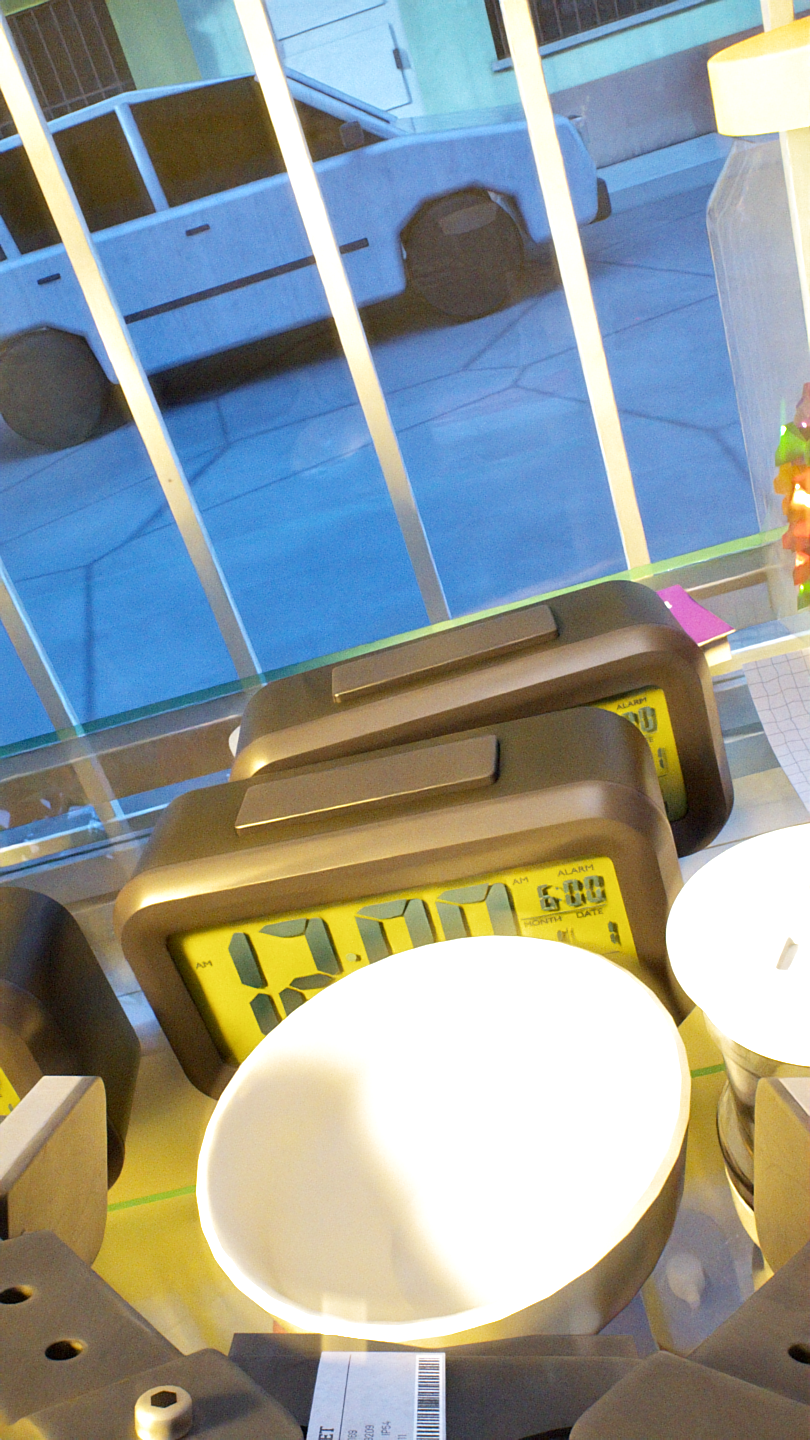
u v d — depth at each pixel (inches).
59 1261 3.75
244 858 11.43
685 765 13.61
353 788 11.75
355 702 13.51
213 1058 12.50
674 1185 8.84
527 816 10.81
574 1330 8.52
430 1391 3.46
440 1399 3.43
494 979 11.33
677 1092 9.14
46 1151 5.29
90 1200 5.98
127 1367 3.19
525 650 13.39
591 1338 3.82
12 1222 4.85
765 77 13.72
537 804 10.83
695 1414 2.82
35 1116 5.57
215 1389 2.92
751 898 8.04
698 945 7.82
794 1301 3.50
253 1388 2.93
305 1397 3.46
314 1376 3.56
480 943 11.27
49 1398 3.06
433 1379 3.52
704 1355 3.23
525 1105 11.24
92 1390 3.08
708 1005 7.43
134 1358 3.23
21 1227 4.96
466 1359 3.65
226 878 11.39
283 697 14.19
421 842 10.99
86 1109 5.91
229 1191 9.93
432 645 13.96
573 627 13.53
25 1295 3.60
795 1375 3.14
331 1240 10.51
